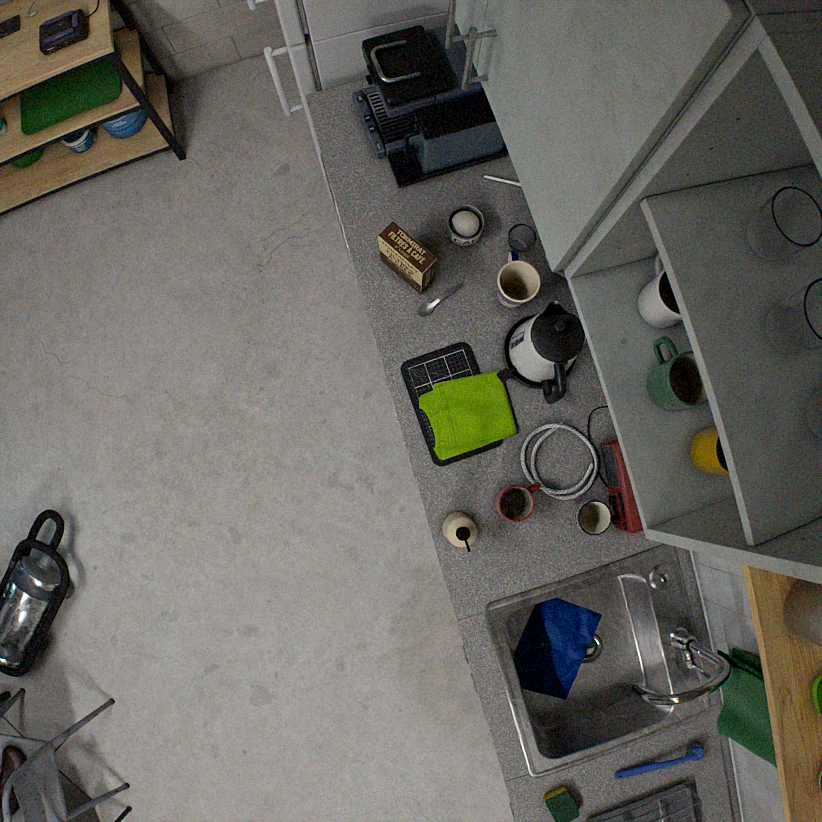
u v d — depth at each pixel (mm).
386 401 2487
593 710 1644
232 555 2419
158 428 2474
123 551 2418
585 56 642
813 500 655
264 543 2424
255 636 2382
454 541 1408
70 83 2121
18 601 2135
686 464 979
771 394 669
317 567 2414
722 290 682
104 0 1776
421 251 1434
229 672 2365
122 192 2591
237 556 2418
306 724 2341
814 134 371
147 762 2313
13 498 2439
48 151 2450
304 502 2443
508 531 1536
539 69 787
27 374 2500
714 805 1443
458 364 1580
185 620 2388
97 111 2107
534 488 1465
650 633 1557
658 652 1527
